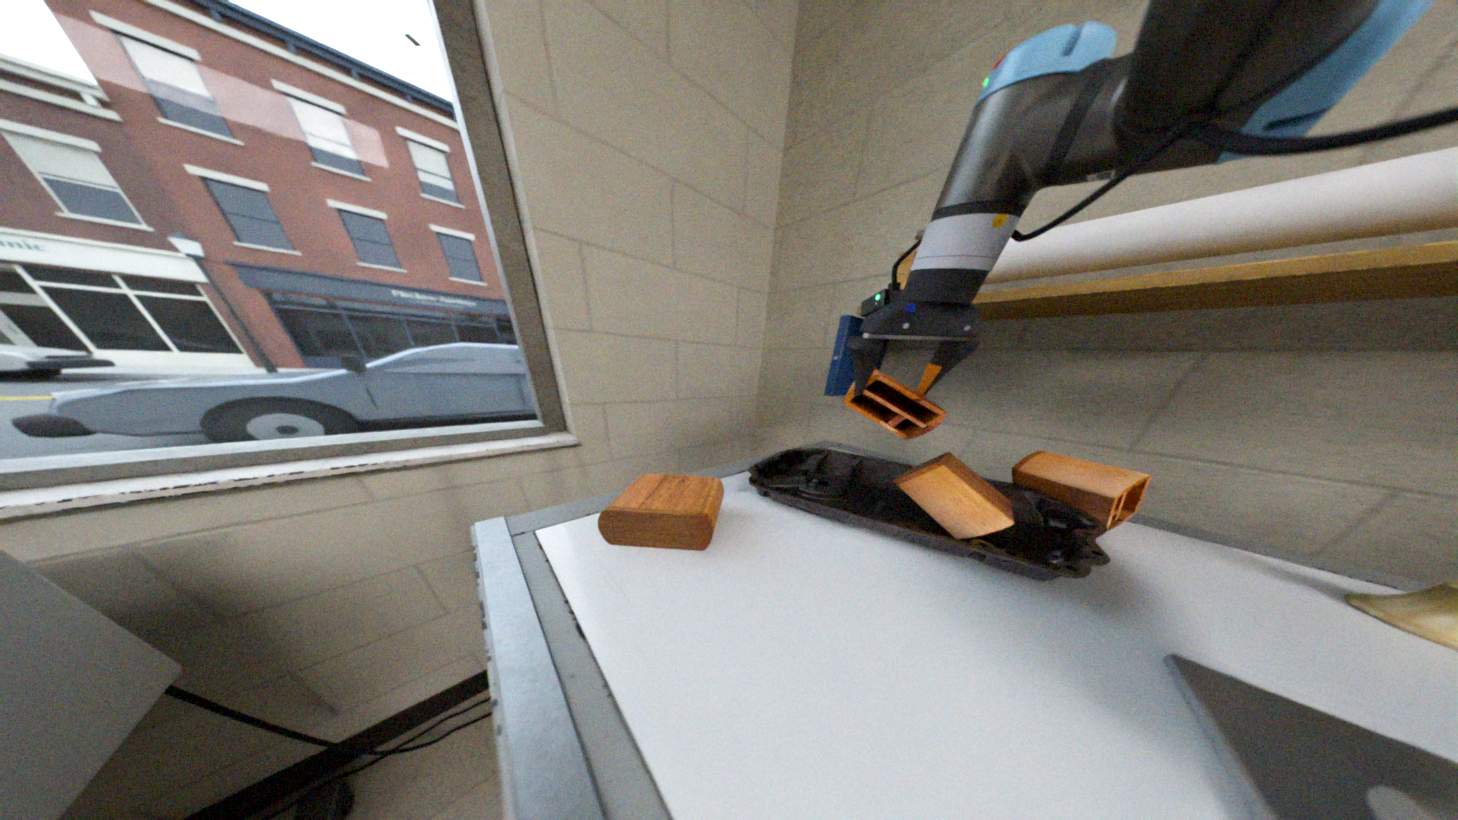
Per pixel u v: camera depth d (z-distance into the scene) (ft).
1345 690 0.604
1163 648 0.680
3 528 1.055
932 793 0.426
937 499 1.011
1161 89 0.417
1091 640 0.691
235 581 1.447
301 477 1.393
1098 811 0.417
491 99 1.505
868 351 0.927
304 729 1.866
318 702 1.857
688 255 2.252
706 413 3.005
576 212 1.728
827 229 2.328
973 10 1.513
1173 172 1.249
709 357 2.754
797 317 2.736
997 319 1.687
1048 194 1.502
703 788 0.420
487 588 0.739
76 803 1.401
